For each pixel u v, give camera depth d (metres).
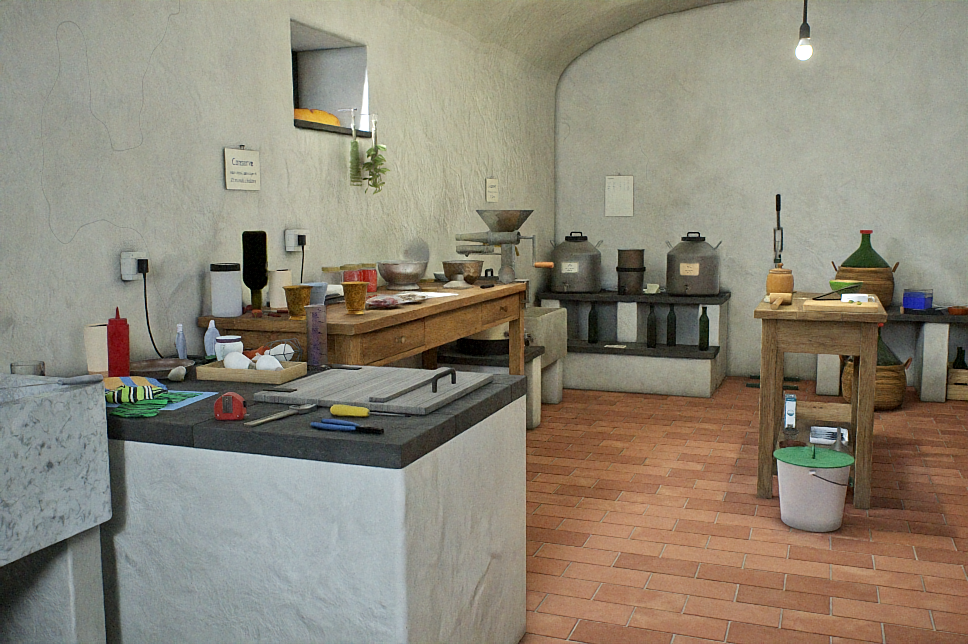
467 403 2.138
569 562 3.096
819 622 2.632
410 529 1.813
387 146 4.254
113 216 2.640
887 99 6.011
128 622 2.062
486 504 2.226
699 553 3.170
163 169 2.832
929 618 2.653
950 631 2.572
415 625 1.853
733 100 6.358
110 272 2.638
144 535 2.015
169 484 1.974
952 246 5.970
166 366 2.630
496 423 2.273
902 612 2.694
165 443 1.965
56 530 1.787
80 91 2.506
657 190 6.617
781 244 6.213
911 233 6.048
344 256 3.912
